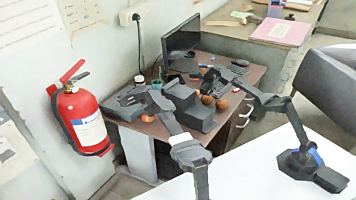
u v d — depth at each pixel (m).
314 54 1.998
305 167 1.265
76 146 1.177
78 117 1.047
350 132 1.879
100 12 1.241
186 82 1.655
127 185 1.892
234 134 1.981
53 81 1.081
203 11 2.103
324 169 1.277
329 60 1.904
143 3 1.426
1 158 0.762
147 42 1.658
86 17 1.188
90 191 1.696
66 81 0.979
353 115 1.811
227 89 1.585
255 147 1.440
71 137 1.130
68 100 1.015
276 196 1.224
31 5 0.869
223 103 1.429
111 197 1.822
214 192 1.237
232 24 2.044
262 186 1.262
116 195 1.834
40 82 1.032
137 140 1.522
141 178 1.893
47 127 1.162
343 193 1.237
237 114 1.733
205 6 2.094
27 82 0.985
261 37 1.855
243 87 1.244
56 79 1.089
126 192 1.851
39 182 1.401
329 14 3.481
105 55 1.396
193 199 1.210
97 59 1.360
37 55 0.971
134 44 1.559
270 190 1.247
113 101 1.421
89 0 1.161
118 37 1.419
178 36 1.561
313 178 1.287
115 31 1.380
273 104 1.177
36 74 1.002
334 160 1.378
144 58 1.685
